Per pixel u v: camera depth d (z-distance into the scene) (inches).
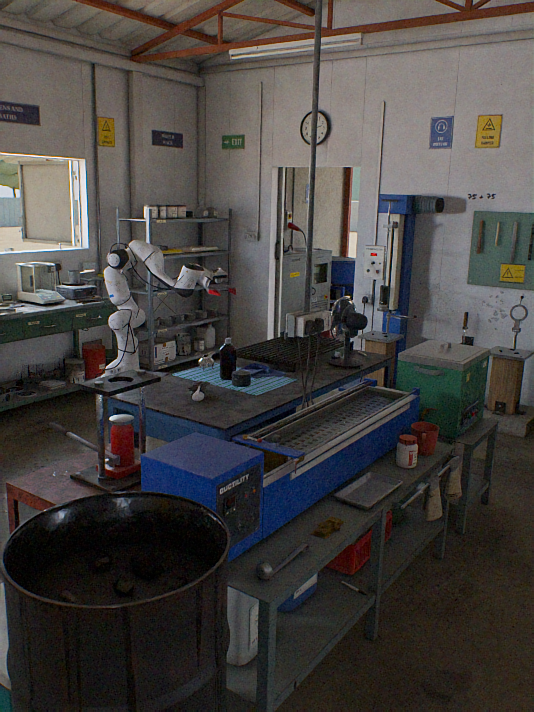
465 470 136.73
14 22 202.37
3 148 207.09
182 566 75.08
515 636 107.44
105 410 213.38
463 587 120.70
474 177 216.58
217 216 281.04
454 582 122.21
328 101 241.87
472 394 141.99
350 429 105.90
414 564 127.90
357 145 238.36
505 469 174.47
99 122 235.72
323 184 369.08
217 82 268.79
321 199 369.80
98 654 57.46
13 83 206.48
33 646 59.14
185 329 291.74
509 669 99.82
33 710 61.03
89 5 201.71
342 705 91.90
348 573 108.24
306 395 129.51
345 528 93.01
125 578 72.46
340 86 238.11
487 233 216.68
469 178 217.57
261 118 259.74
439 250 227.74
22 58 207.67
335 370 147.27
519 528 143.08
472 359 137.94
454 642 105.60
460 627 109.36
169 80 260.39
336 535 91.01
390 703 92.48
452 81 215.20
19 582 69.59
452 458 120.97
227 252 274.94
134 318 139.92
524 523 145.37
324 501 101.10
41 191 248.11
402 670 99.03
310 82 244.70
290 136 253.65
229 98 266.79
